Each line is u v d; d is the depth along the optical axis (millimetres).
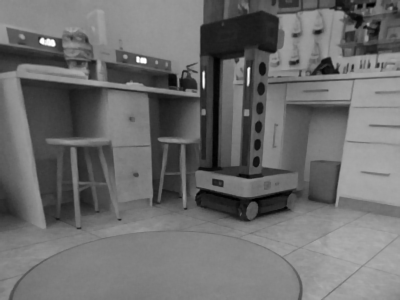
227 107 3255
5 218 1886
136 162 2074
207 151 2081
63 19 1986
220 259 1422
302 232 1835
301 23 2658
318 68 2319
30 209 1768
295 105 2583
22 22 1839
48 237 1617
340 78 2148
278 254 1499
